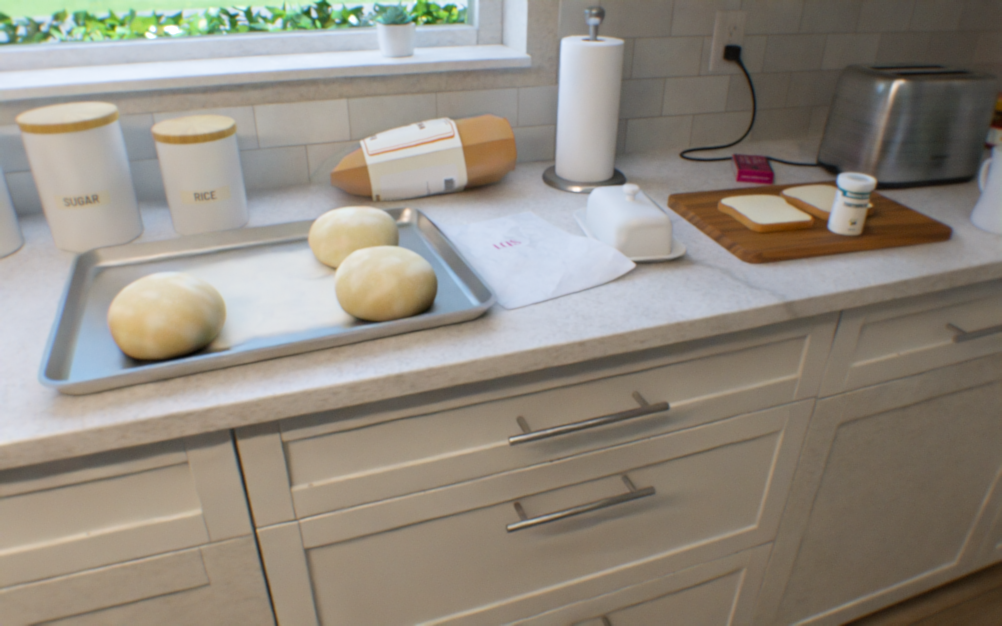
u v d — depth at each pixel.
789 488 1.046
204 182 0.941
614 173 1.209
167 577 0.731
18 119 0.860
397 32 1.144
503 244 0.958
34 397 0.636
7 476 0.619
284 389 0.654
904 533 1.258
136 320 0.667
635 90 1.314
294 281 0.849
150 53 1.129
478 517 0.854
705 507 1.004
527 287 0.844
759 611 1.190
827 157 1.260
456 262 0.873
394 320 0.722
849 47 1.434
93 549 0.684
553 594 0.967
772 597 1.183
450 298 0.816
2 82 0.989
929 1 1.450
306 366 0.689
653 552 1.011
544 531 0.908
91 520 0.675
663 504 0.967
